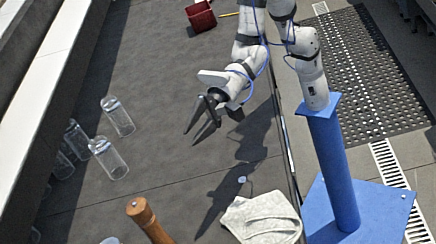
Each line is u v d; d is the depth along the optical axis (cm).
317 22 364.8
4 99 138.7
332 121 172.0
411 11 309.1
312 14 377.0
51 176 160.5
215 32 208.0
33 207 114.3
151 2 251.0
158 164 151.2
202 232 126.0
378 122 266.4
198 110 108.4
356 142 258.8
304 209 232.6
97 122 178.1
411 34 322.6
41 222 144.6
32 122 127.7
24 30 159.6
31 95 139.3
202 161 147.1
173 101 175.9
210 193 136.0
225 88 114.2
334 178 191.0
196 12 216.3
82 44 166.4
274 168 137.0
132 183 147.6
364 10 360.7
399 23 336.3
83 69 161.8
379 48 319.8
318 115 166.6
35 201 115.7
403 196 222.6
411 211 218.1
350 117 275.1
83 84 202.8
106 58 215.6
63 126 138.4
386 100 278.7
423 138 249.4
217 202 132.7
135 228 133.1
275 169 136.6
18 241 105.7
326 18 365.9
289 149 169.4
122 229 134.1
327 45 337.5
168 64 197.4
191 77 185.3
